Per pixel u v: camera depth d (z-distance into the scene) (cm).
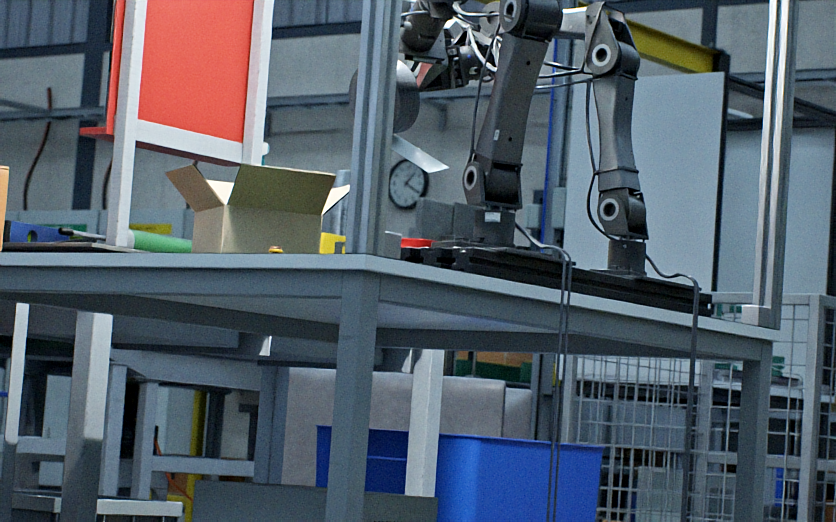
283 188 393.6
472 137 349.1
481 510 521.9
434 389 503.3
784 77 402.4
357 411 307.8
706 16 1145.2
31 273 349.8
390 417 620.6
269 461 528.5
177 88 438.5
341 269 311.1
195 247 407.4
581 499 555.0
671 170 765.5
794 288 833.5
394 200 1439.3
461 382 619.3
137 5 424.9
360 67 311.9
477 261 331.4
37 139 1657.3
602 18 381.1
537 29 342.3
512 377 930.7
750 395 398.4
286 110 1508.2
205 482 368.6
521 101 346.0
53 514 433.3
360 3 1504.9
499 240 343.9
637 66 383.9
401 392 621.1
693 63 1134.2
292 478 623.4
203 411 804.8
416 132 1437.2
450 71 392.0
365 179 309.1
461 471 521.2
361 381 308.4
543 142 1374.9
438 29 371.7
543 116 1377.1
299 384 626.1
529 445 536.4
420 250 338.8
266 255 318.7
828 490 1230.7
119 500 446.2
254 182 391.2
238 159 451.9
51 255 346.0
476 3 1444.5
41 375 738.1
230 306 417.3
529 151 1380.6
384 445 535.9
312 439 623.5
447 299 324.0
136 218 1522.1
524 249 348.8
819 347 589.6
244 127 453.0
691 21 1319.0
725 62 1150.2
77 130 1631.9
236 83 452.0
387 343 450.2
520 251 336.3
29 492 462.8
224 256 323.7
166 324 448.5
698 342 380.5
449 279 322.7
